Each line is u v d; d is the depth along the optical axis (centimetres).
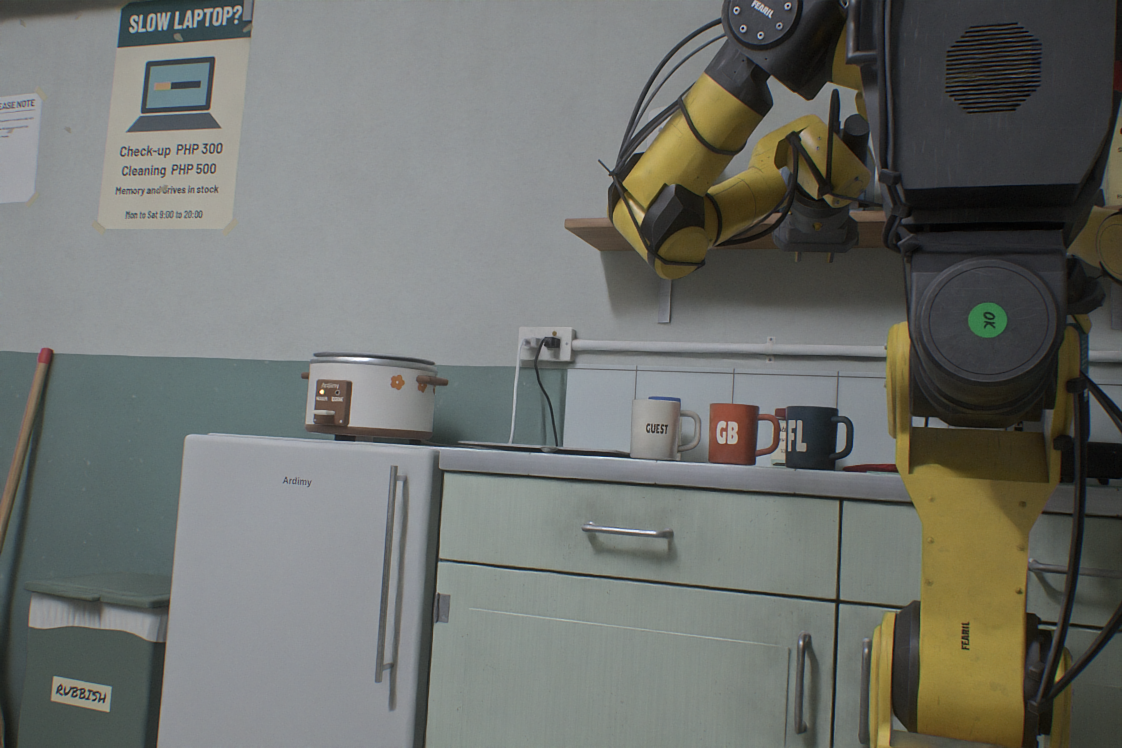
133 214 262.2
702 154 120.6
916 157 96.7
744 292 206.4
